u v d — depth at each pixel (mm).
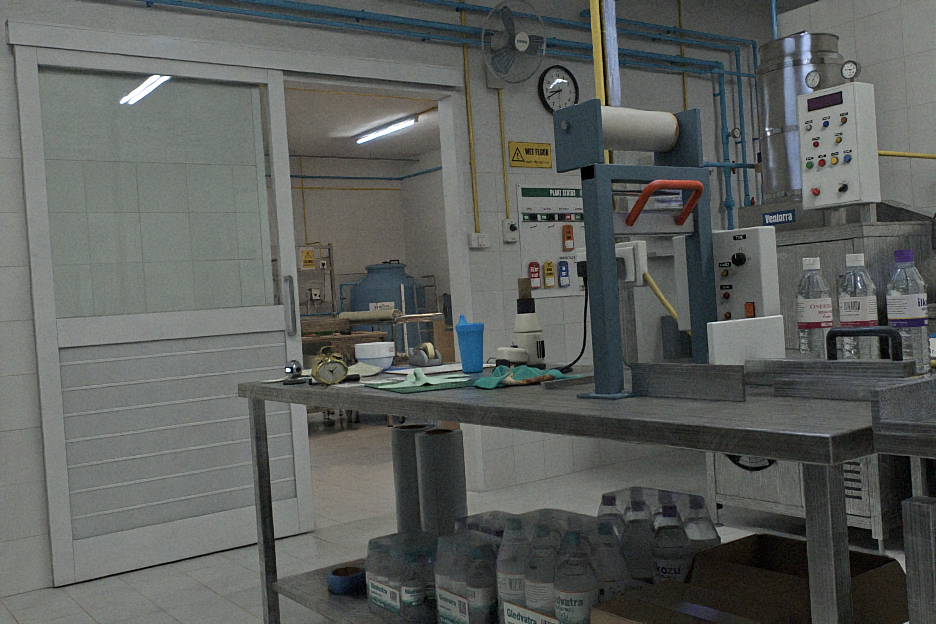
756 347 1647
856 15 3951
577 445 5208
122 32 3762
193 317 3907
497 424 1702
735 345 1614
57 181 3662
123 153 3814
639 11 5606
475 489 4820
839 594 1187
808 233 3387
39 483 3590
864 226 3220
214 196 3992
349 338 7448
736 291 1849
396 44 4597
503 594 1892
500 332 4916
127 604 3313
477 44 4817
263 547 2682
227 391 3996
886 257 3301
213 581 3528
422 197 11736
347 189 11659
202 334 3927
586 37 5345
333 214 11551
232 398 4008
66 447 3613
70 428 3624
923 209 3630
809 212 3559
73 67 3670
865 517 3275
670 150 1927
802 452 1184
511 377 2057
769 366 1587
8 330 3544
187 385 3896
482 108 4894
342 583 2538
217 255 4031
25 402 3571
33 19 3630
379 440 6932
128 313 3806
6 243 3549
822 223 3518
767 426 1250
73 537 3618
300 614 3075
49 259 3586
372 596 2338
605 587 1791
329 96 8182
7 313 3544
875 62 3896
